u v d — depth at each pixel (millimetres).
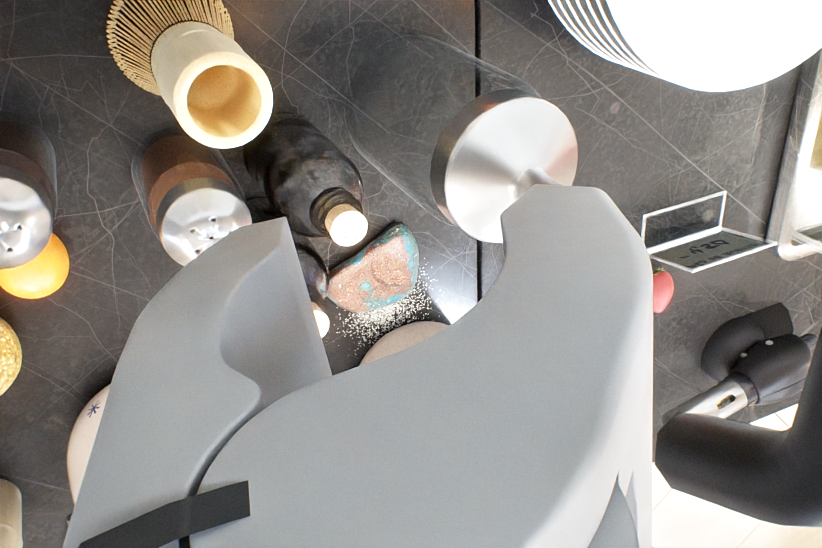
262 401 109
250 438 100
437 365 107
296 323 162
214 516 89
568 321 110
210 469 97
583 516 88
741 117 498
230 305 133
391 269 423
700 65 372
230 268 147
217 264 151
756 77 388
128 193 354
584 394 97
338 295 416
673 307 556
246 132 251
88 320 374
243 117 259
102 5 316
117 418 108
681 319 566
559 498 84
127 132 342
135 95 337
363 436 97
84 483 98
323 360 190
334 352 445
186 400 109
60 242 334
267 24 346
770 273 586
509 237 138
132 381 115
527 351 106
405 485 89
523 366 104
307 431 100
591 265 124
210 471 96
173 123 349
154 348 122
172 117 347
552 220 145
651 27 351
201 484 95
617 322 108
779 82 498
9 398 375
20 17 306
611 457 95
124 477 98
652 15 350
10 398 376
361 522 86
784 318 598
